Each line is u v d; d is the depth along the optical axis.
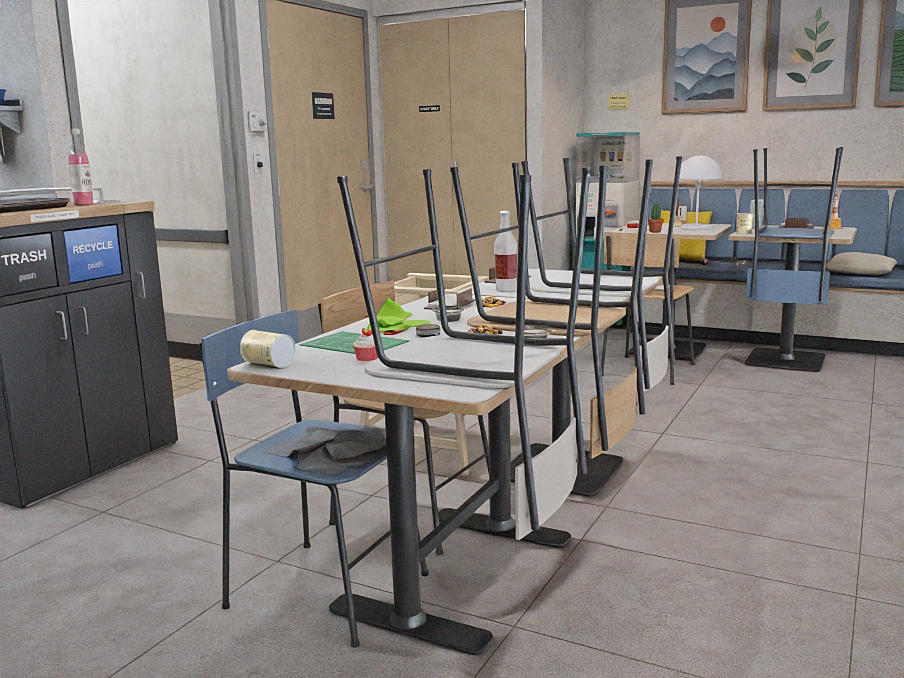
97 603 2.323
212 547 2.639
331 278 5.293
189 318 4.976
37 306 2.924
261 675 1.987
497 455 2.616
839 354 4.747
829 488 2.950
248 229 4.550
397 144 5.599
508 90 5.133
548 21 4.988
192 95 4.578
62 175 3.502
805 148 5.068
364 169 5.502
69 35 3.455
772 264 5.148
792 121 5.069
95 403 3.183
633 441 3.470
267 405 4.094
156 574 2.477
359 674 1.982
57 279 2.991
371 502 2.946
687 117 5.364
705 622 2.155
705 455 3.294
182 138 4.685
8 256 2.810
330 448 2.127
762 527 2.671
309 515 2.854
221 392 2.184
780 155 5.146
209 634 2.162
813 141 5.038
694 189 5.385
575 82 5.495
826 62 4.896
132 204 3.247
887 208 4.864
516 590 2.339
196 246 4.818
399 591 2.125
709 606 2.228
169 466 3.331
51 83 3.415
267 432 3.703
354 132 5.374
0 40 3.435
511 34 5.042
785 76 5.020
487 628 2.158
